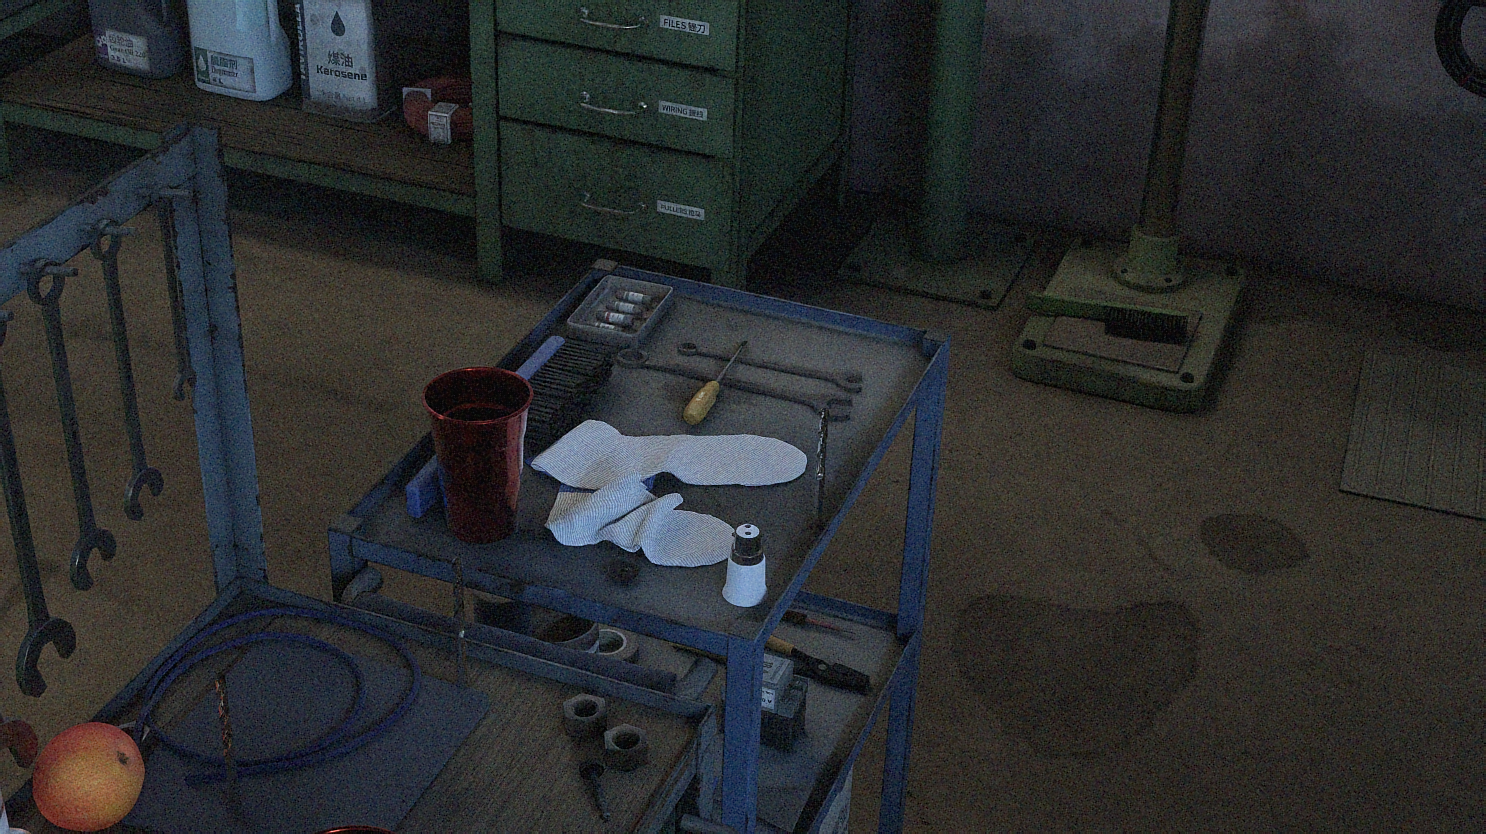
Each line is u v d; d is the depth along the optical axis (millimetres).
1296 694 2911
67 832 1393
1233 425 3536
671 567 1717
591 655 1620
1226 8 3833
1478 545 3247
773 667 2040
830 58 3951
